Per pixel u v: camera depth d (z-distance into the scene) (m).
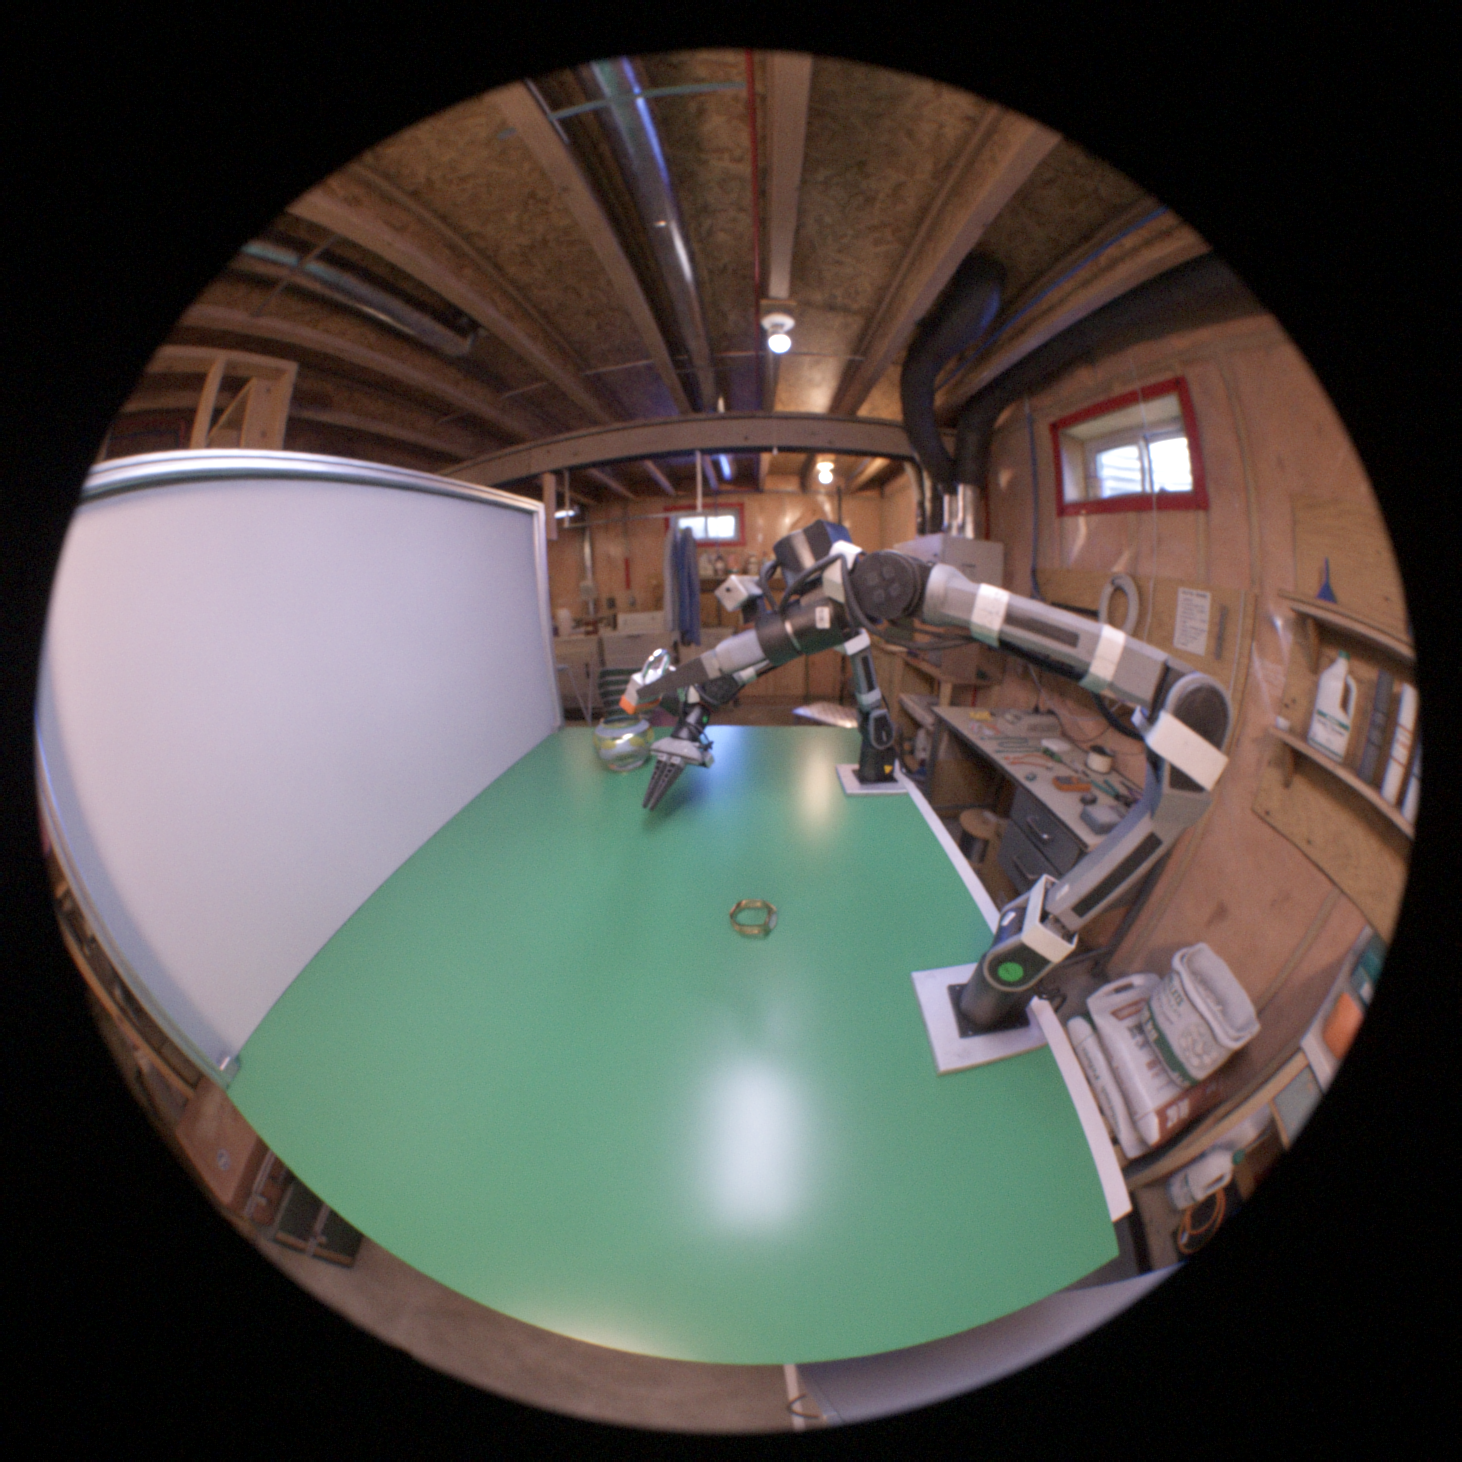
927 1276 0.102
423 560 0.695
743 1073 0.351
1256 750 0.497
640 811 0.884
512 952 0.500
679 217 0.457
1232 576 0.514
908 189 0.305
